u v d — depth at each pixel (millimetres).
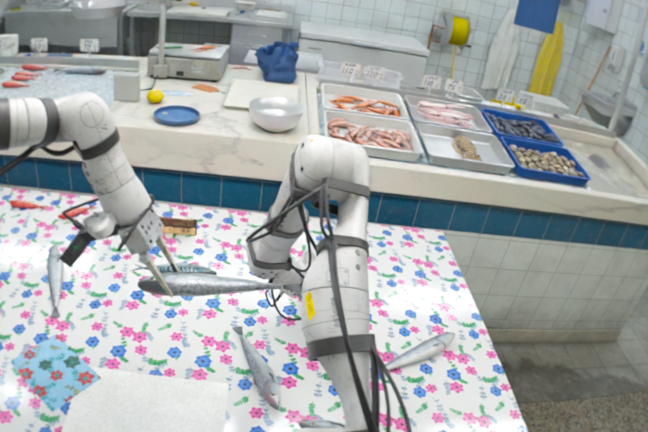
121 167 705
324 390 1083
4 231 1374
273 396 998
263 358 1141
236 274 1396
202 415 970
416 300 1410
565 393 2037
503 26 4523
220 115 1819
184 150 1690
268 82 2217
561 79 4865
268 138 1691
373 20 4528
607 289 2180
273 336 1209
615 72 3963
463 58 4744
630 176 2279
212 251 1471
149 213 775
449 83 2327
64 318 1129
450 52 4471
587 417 1913
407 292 1437
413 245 1662
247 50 3999
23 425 841
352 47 4004
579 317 2267
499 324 2248
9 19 3654
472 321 1359
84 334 1099
